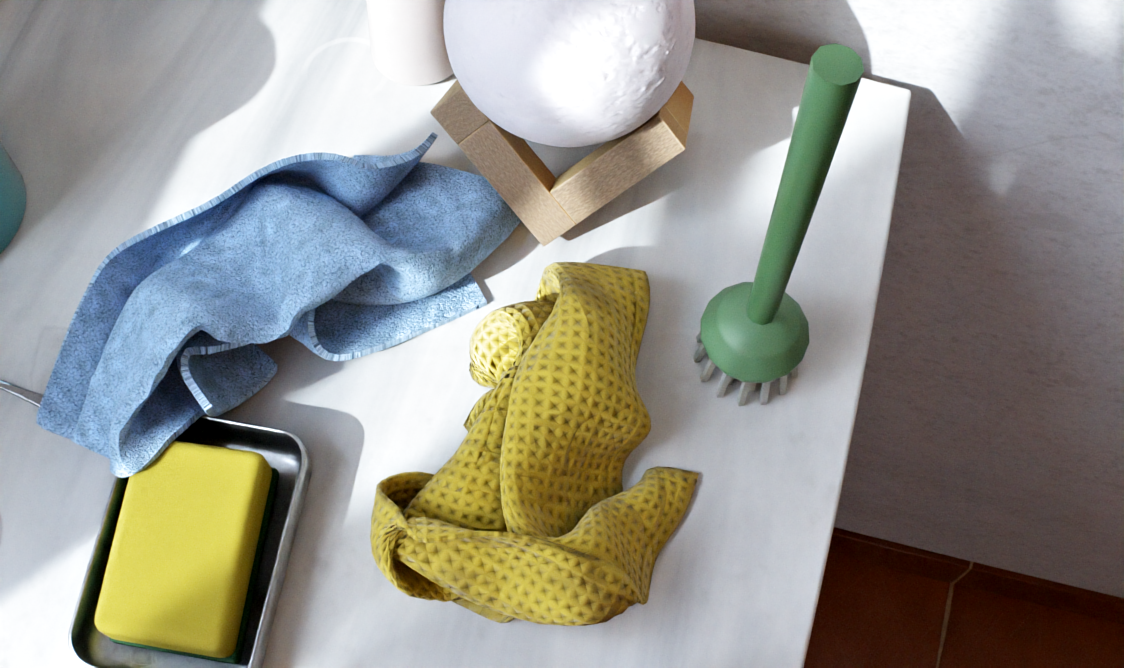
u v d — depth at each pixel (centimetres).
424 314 59.5
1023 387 97.1
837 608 143.0
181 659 52.1
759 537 54.8
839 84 37.6
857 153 64.1
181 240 60.8
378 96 66.0
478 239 58.2
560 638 52.8
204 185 63.5
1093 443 102.3
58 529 55.0
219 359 58.0
